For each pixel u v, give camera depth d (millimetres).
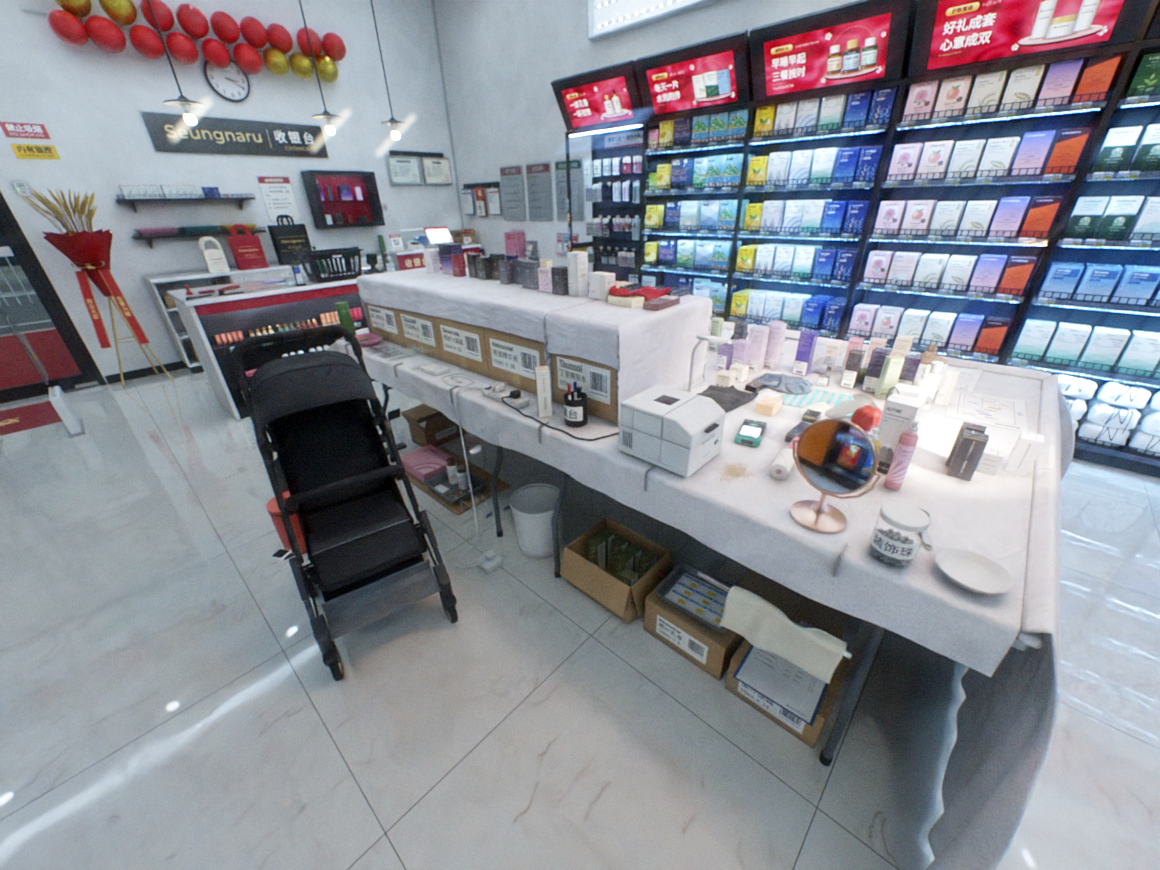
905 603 900
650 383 1581
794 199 3491
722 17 3400
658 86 3403
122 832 1179
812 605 1744
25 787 1278
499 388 1729
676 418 1178
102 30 3475
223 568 2039
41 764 1330
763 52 2857
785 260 3361
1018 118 2533
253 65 4163
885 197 3115
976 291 2684
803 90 2884
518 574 1960
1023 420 1478
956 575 886
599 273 1710
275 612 1809
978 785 945
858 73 2667
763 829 1152
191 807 1225
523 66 4758
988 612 815
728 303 3737
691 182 3696
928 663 1544
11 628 1772
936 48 2403
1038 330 2581
